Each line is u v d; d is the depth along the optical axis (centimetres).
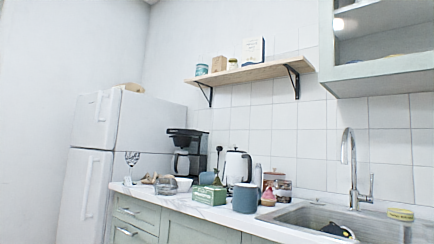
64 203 155.9
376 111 107.5
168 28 223.1
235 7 173.3
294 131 130.3
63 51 183.8
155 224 104.2
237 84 160.5
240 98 156.8
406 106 100.8
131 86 164.5
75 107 170.3
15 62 160.3
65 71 184.4
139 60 236.9
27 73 165.3
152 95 222.0
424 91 97.8
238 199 83.2
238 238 77.5
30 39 167.4
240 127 153.2
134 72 232.0
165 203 97.5
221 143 160.9
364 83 93.1
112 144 135.4
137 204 116.1
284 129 134.4
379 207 99.9
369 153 106.8
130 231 115.0
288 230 67.3
